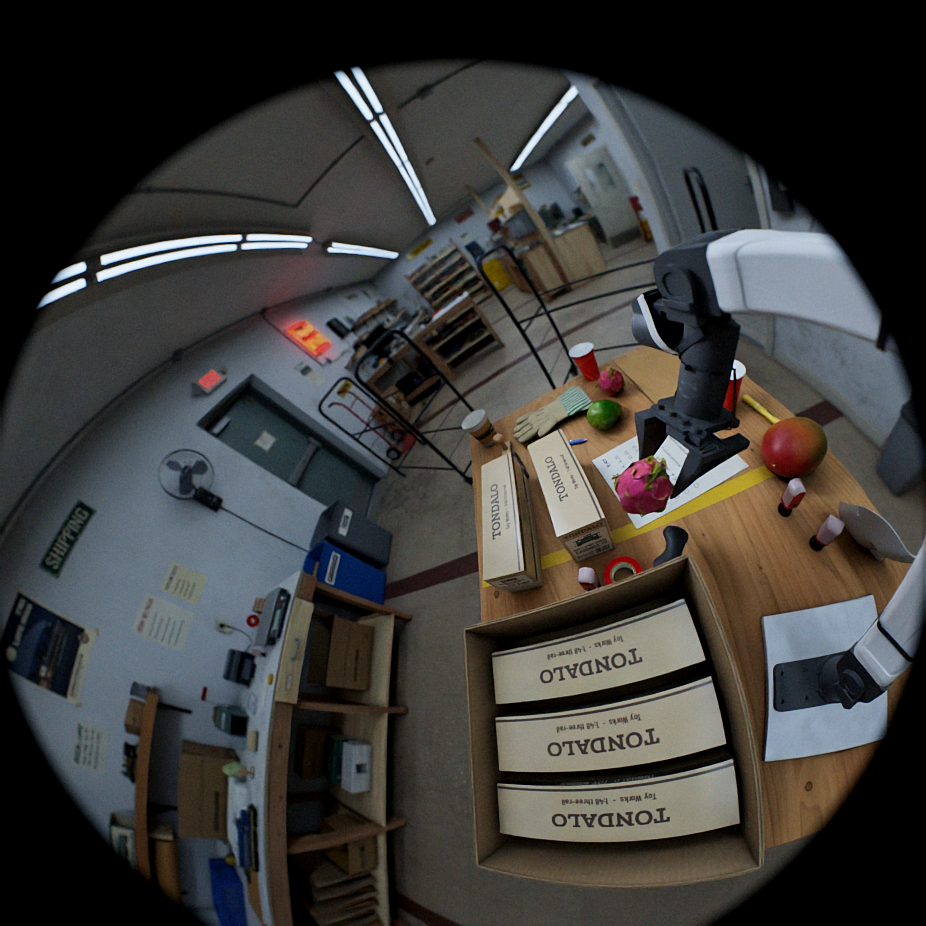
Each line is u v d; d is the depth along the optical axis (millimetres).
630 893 297
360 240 2569
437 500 2338
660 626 262
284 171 540
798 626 177
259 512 1811
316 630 1635
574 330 2341
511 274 3948
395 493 2947
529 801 232
